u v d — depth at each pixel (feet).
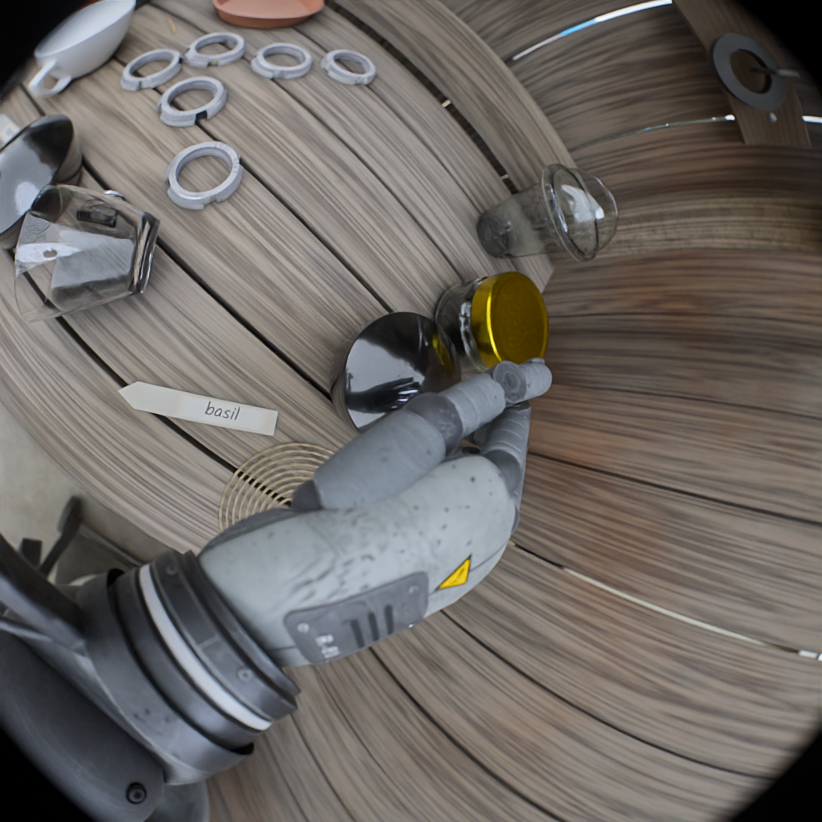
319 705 1.190
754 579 0.450
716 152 0.418
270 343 0.656
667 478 0.958
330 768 0.802
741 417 0.792
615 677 0.614
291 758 0.913
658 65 0.284
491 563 0.308
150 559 2.410
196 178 0.448
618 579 0.875
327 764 0.829
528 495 1.413
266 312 0.622
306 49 0.456
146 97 0.259
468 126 1.024
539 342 0.839
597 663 0.699
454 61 0.610
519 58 0.579
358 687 1.180
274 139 0.526
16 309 0.221
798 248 0.298
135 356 0.458
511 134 0.829
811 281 0.376
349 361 0.606
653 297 1.227
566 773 0.404
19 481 1.251
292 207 0.609
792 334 0.617
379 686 1.132
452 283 0.916
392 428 0.290
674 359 1.206
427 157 0.794
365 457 0.264
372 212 0.727
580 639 0.811
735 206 0.433
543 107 0.753
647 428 1.151
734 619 0.429
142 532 2.373
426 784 0.592
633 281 1.246
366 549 0.219
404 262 0.808
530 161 0.901
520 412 0.416
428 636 1.222
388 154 0.717
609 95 0.537
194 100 0.354
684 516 0.821
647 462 1.067
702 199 0.525
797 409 0.548
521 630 0.989
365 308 0.763
